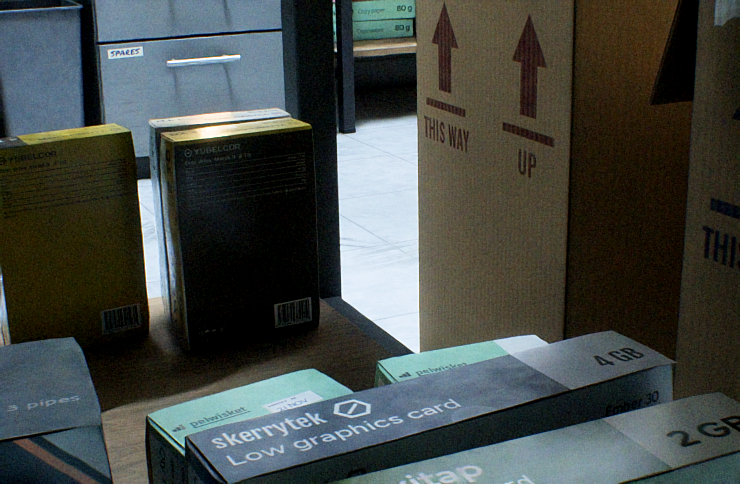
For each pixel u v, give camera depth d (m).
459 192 1.058
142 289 0.931
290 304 0.930
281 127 0.887
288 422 0.437
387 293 1.531
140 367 0.876
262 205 0.892
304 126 0.893
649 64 0.872
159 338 0.936
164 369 0.871
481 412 0.441
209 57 2.198
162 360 0.889
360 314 1.032
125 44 2.117
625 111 0.875
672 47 0.738
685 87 0.767
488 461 0.402
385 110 2.942
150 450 0.535
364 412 0.445
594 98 0.859
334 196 1.054
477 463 0.401
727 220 0.704
